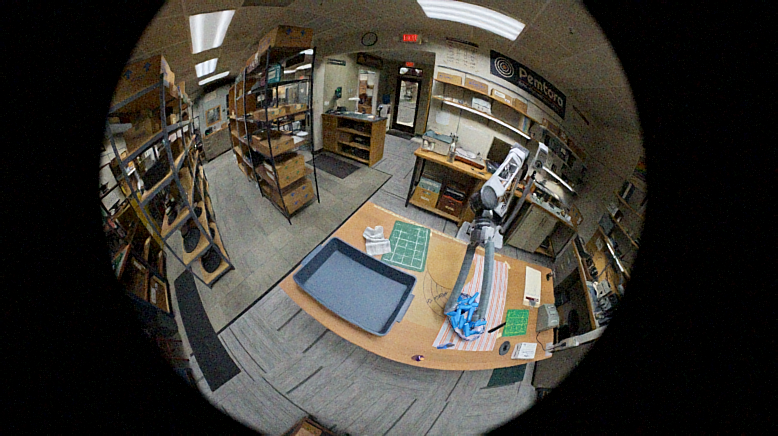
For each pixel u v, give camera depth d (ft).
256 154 6.701
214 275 2.407
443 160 5.754
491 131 5.693
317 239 5.626
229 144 11.929
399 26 5.031
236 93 5.138
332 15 3.753
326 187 8.465
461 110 6.078
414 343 1.090
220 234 4.355
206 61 2.241
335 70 9.806
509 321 0.864
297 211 6.714
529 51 1.675
